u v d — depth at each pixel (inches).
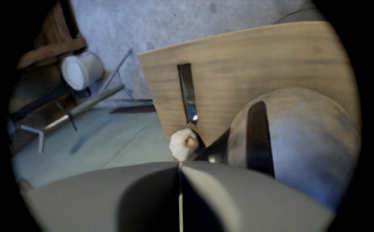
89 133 51.19
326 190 3.03
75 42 51.47
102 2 44.35
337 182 3.04
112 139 43.45
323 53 6.47
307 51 6.75
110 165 33.10
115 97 65.25
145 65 10.66
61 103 72.79
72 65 51.48
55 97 59.36
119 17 45.33
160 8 39.81
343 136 3.99
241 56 8.12
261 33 7.17
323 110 5.06
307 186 3.28
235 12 34.21
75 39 51.34
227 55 8.36
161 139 37.53
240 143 5.97
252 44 7.60
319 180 3.25
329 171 3.30
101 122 57.53
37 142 56.90
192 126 11.98
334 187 2.99
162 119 12.79
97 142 44.01
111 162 33.98
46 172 36.08
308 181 3.35
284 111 5.60
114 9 44.40
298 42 6.72
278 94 6.83
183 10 38.13
